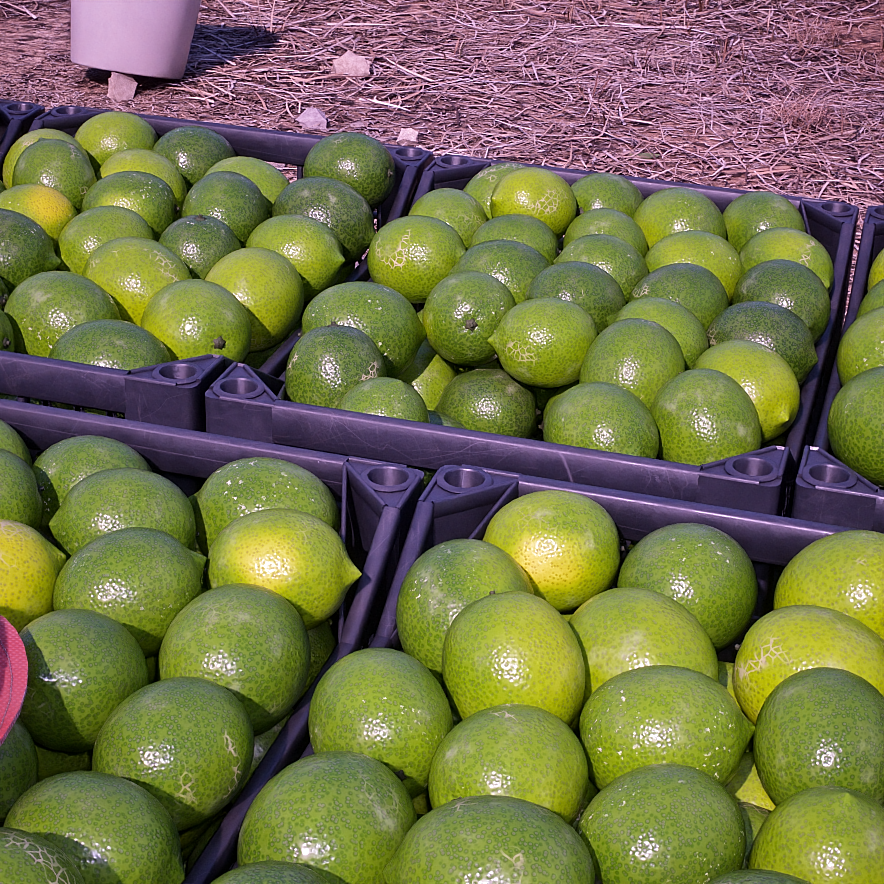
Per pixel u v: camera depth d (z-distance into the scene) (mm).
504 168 1555
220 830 857
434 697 872
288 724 933
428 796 921
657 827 785
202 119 3703
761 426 1231
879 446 1118
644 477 1109
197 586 975
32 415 1144
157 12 3774
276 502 1046
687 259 1404
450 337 1304
